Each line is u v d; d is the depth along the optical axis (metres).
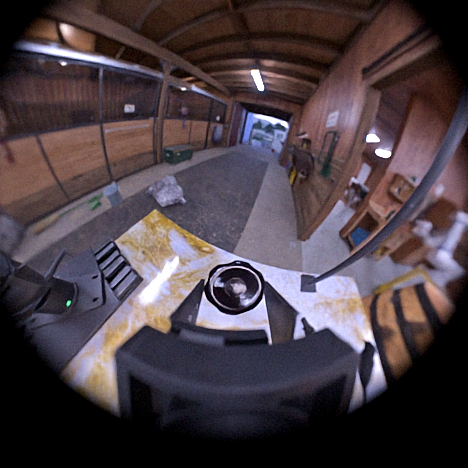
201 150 4.325
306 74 1.355
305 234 1.168
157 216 0.333
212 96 3.137
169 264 0.206
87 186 0.864
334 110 0.900
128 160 1.601
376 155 2.201
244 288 0.078
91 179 0.926
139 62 1.090
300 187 2.000
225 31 0.707
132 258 0.172
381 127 0.856
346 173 0.693
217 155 4.030
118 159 1.363
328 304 0.108
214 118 5.038
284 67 1.456
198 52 1.332
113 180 1.362
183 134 2.998
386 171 0.556
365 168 3.582
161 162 2.629
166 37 0.647
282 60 1.117
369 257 0.708
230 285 0.080
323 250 1.049
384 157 1.720
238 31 0.689
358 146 0.531
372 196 0.798
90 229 0.557
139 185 1.603
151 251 0.217
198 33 0.730
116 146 1.230
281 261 0.955
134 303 0.085
